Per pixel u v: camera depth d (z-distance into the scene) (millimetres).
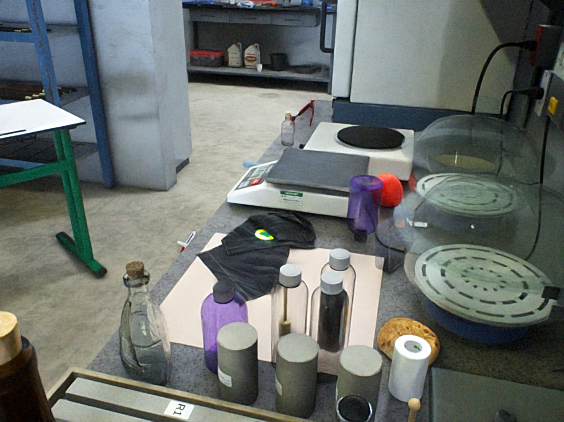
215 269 880
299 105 5238
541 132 1239
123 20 2791
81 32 2809
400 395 623
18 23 2930
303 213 1089
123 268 2438
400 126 1476
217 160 3768
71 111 3157
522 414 578
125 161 3226
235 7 5524
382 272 887
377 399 569
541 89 1102
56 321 2076
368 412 510
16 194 3175
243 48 6358
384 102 1456
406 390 616
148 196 3179
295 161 1124
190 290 827
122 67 2925
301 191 1047
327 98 5524
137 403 577
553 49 1207
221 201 3131
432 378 627
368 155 1226
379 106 1465
